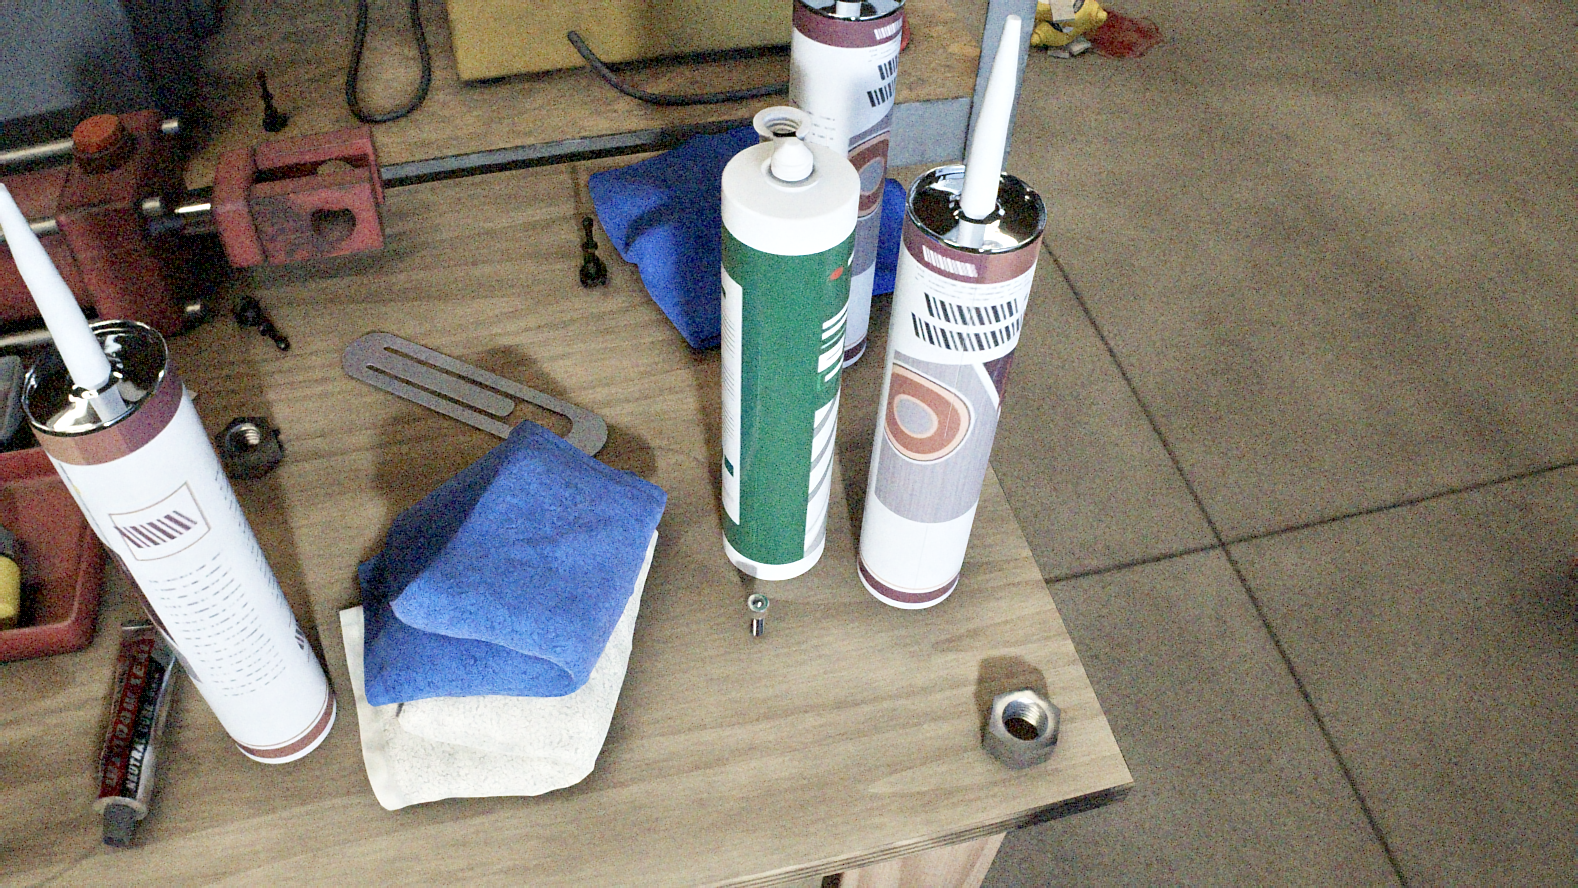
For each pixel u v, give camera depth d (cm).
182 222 64.2
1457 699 155.8
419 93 82.3
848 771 50.2
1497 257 223.8
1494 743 151.2
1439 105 262.3
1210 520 175.9
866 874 58.6
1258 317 207.0
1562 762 149.1
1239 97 257.0
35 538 55.7
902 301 43.3
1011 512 59.8
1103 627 162.7
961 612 55.7
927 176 42.2
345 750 49.6
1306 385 196.1
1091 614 164.1
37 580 54.1
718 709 51.9
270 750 47.9
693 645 54.0
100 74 69.0
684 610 55.2
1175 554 171.4
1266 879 138.5
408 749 48.1
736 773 49.9
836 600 55.9
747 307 44.0
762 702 52.2
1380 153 245.9
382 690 46.2
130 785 45.6
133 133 62.7
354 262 70.7
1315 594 167.3
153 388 33.9
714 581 56.4
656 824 48.2
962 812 49.1
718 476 60.6
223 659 42.5
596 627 48.6
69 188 59.3
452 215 73.9
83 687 50.7
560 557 50.0
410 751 48.0
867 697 52.6
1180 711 154.2
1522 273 220.9
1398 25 288.5
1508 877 138.1
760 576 56.3
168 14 77.9
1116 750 51.1
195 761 48.7
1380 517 177.4
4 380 62.5
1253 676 157.9
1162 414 190.0
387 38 88.6
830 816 48.8
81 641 51.3
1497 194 239.0
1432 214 232.0
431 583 46.3
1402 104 261.0
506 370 65.0
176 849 46.0
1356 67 271.0
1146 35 273.1
